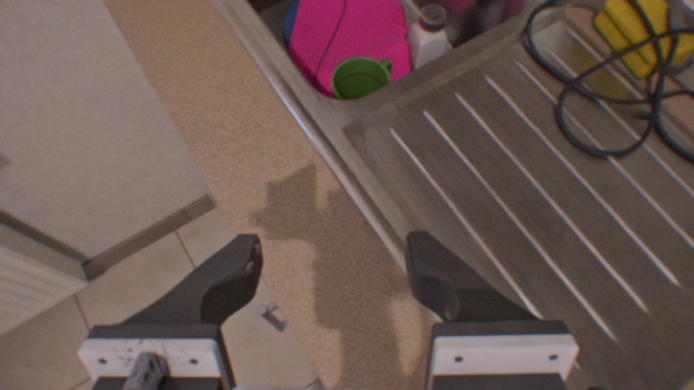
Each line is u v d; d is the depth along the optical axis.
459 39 0.723
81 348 0.135
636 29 0.492
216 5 0.551
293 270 0.424
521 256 0.434
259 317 1.296
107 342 0.137
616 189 0.462
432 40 0.669
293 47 0.710
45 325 1.284
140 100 0.904
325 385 0.387
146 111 0.937
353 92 0.681
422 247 0.191
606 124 0.493
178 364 0.138
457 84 0.513
